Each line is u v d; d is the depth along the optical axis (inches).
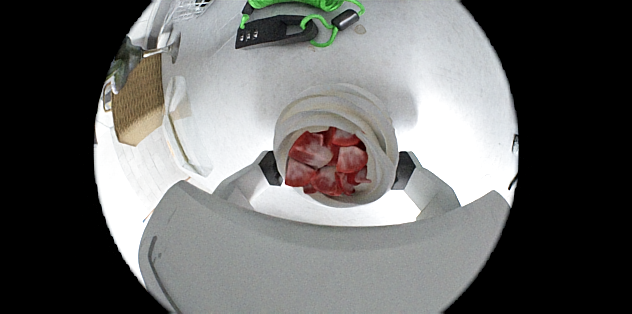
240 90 3.87
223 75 3.78
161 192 23.21
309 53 2.65
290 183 1.97
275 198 6.33
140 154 15.28
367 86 2.61
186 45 3.43
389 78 2.28
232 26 2.57
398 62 1.97
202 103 5.04
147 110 5.78
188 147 8.83
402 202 3.75
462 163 1.99
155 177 21.58
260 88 3.60
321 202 2.36
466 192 2.08
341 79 2.75
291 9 1.98
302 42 2.53
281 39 2.19
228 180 2.20
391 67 2.12
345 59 2.46
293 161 2.04
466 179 1.99
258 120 4.23
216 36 2.89
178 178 32.50
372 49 2.08
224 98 4.31
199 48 3.37
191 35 2.98
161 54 4.90
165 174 26.50
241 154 5.55
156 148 22.93
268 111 3.92
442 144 2.27
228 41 2.95
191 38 3.10
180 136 8.96
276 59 2.97
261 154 2.96
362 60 2.32
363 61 2.33
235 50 3.11
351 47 2.24
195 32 2.85
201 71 4.04
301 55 2.73
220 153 6.39
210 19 2.37
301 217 6.45
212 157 7.17
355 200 1.98
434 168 2.69
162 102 8.08
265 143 4.63
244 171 2.44
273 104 3.73
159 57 4.79
